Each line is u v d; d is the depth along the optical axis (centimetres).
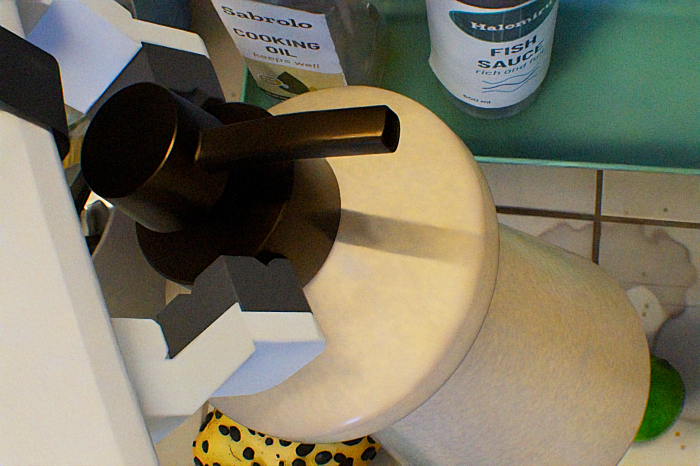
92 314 12.4
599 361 25.2
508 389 22.7
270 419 19.3
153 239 17.8
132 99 16.1
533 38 49.2
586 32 60.3
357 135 14.5
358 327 18.3
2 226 12.1
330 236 17.9
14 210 12.4
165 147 15.4
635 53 59.7
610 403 25.8
